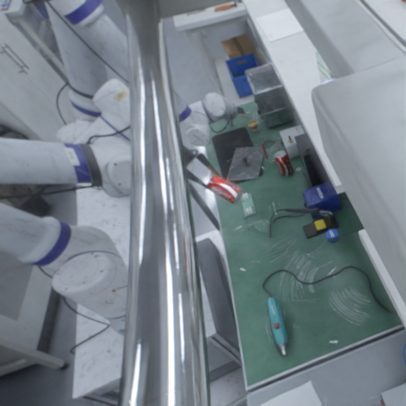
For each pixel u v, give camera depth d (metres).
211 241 2.306
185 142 3.445
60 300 2.467
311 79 0.893
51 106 3.294
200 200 2.235
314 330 1.172
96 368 1.214
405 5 1.049
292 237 1.442
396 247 0.104
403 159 0.122
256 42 4.532
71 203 3.077
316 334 1.162
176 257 0.123
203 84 4.074
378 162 0.123
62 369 2.147
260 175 1.706
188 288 0.118
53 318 2.368
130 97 0.193
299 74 0.915
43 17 5.114
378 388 1.030
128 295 0.115
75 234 1.156
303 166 1.644
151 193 0.141
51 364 2.079
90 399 1.205
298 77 0.907
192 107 1.712
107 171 0.953
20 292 2.184
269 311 1.200
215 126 2.015
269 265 1.369
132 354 0.099
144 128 0.169
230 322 1.886
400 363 1.065
